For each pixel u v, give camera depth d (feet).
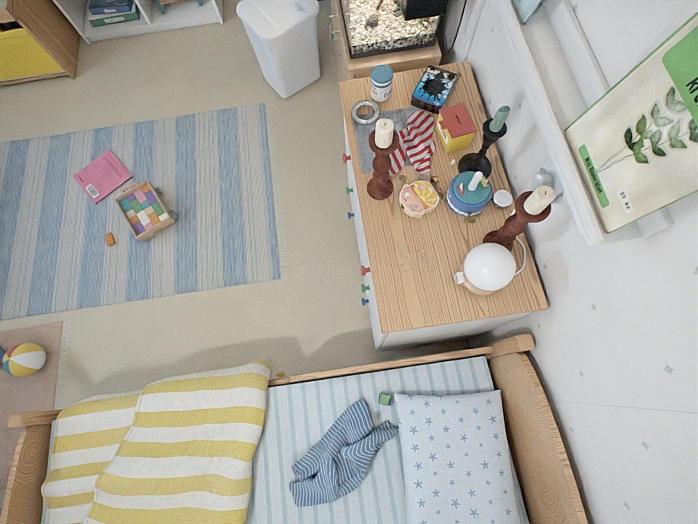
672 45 1.702
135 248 6.338
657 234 2.017
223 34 7.809
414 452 3.867
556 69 2.454
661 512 2.303
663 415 2.167
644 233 2.047
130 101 7.384
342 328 5.713
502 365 4.066
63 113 7.385
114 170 6.827
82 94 7.512
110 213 6.585
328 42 7.569
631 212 1.924
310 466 4.041
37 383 5.710
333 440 4.012
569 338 2.990
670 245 1.948
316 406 4.324
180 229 6.403
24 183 6.891
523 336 3.504
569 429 3.202
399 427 4.055
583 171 2.180
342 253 6.103
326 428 4.246
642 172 1.860
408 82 3.957
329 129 6.895
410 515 3.740
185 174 6.750
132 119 7.239
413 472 3.831
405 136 3.709
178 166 6.815
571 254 2.796
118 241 6.399
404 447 3.940
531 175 3.187
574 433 3.134
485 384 4.292
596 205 2.113
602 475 2.839
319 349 5.633
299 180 6.588
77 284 6.189
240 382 4.269
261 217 6.384
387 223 3.455
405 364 4.145
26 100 7.546
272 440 4.239
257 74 7.414
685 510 2.120
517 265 3.255
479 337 5.161
